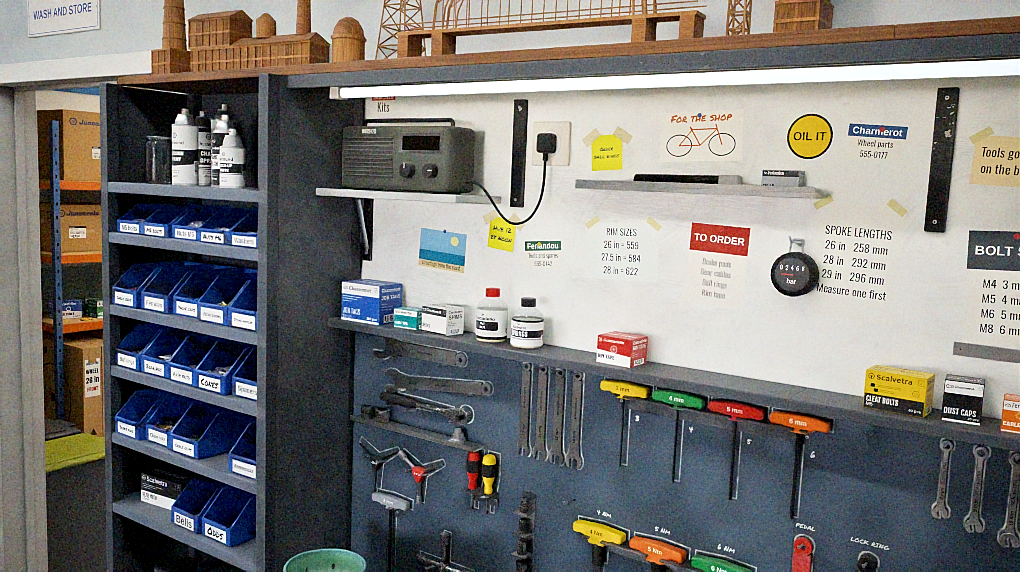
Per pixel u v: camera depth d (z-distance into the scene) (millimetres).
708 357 1488
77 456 3514
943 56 1048
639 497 1566
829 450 1363
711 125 1454
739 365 1457
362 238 1962
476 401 1767
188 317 1941
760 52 1176
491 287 1692
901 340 1307
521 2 1512
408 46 1603
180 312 1954
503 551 1756
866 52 1098
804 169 1371
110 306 2082
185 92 2187
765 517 1432
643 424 1550
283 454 1822
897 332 1309
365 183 1762
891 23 1293
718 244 1462
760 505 1435
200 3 2237
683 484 1513
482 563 1790
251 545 1926
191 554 2367
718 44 1209
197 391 1904
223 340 1971
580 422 1626
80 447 3625
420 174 1675
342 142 1870
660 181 1477
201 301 1901
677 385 1414
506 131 1697
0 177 2981
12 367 3079
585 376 1613
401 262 1883
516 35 1681
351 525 2010
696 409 1460
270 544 1817
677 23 1488
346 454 1979
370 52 1906
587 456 1623
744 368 1452
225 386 1857
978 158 1229
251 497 2072
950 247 1259
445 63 1491
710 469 1482
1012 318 1220
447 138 1633
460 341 1673
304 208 1801
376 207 1914
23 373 3101
